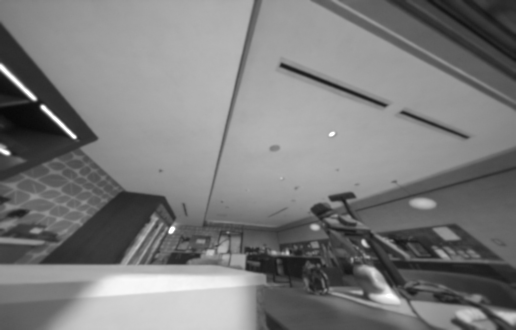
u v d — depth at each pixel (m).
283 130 1.880
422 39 0.977
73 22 0.805
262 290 0.211
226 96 1.151
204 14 0.761
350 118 1.685
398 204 3.058
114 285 0.141
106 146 1.760
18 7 0.762
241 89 1.434
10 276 0.141
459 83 1.317
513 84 1.126
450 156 2.219
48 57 0.958
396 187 3.167
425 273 1.366
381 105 1.548
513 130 1.753
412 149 2.111
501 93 1.347
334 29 1.036
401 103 1.503
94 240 2.108
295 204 4.485
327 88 1.395
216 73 1.007
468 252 1.964
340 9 0.936
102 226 2.278
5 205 1.326
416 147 2.071
